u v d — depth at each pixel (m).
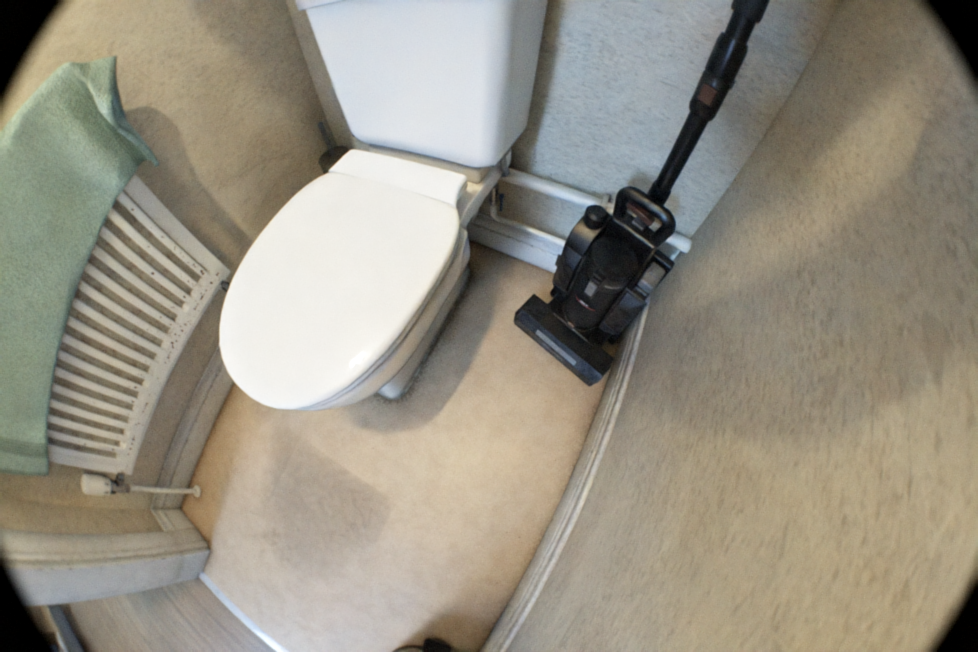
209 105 0.372
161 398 0.504
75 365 0.226
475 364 0.793
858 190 0.129
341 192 0.457
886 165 0.092
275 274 0.395
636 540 0.310
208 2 0.211
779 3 0.139
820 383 0.151
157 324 0.421
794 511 0.127
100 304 0.272
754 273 0.297
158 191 0.358
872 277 0.114
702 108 0.291
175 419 0.558
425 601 0.558
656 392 0.481
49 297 0.152
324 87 0.594
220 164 0.478
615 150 0.498
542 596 0.462
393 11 0.252
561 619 0.344
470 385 0.772
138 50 0.155
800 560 0.099
